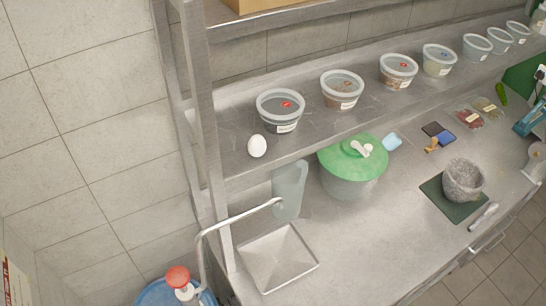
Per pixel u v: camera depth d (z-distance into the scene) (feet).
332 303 3.358
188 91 3.081
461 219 3.999
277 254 3.746
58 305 3.341
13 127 2.399
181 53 2.798
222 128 2.918
